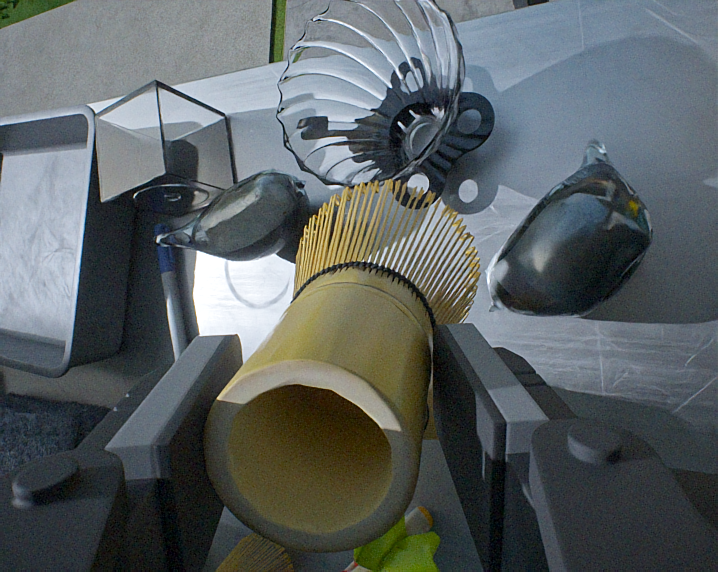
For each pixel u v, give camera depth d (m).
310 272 0.111
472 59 0.341
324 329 0.069
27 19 2.229
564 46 0.313
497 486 0.056
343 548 0.065
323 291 0.087
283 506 0.068
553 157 0.311
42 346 0.512
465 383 0.067
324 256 0.112
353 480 0.074
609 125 0.297
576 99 0.307
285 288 0.397
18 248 0.572
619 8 0.300
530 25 0.324
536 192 0.313
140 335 0.469
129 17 1.894
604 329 0.289
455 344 0.078
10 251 0.579
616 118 0.296
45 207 0.554
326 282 0.093
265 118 0.422
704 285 0.268
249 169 0.425
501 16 0.334
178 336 0.431
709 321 0.266
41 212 0.557
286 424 0.083
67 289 0.523
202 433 0.064
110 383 0.484
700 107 0.276
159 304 0.462
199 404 0.063
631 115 0.292
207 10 1.701
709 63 0.276
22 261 0.566
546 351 0.303
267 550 0.383
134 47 1.865
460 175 0.338
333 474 0.077
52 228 0.544
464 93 0.316
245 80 0.436
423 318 0.095
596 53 0.304
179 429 0.055
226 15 1.657
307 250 0.131
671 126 0.282
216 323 0.427
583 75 0.307
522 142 0.320
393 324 0.079
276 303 0.400
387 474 0.067
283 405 0.085
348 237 0.117
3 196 0.596
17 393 0.553
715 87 0.274
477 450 0.062
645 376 0.277
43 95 2.118
